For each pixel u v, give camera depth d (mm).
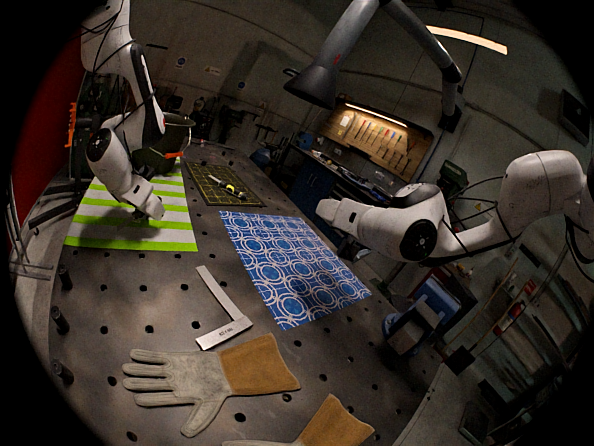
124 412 101
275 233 779
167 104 1839
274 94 3319
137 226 441
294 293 550
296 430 221
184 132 705
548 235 1069
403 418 280
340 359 410
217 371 265
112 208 422
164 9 1167
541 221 1158
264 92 3192
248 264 565
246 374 289
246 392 252
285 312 476
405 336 399
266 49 2636
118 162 265
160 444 92
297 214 1030
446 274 1654
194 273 439
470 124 1806
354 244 484
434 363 481
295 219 967
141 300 297
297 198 3162
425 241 286
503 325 1279
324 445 198
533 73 822
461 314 1263
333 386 336
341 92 3335
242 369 295
